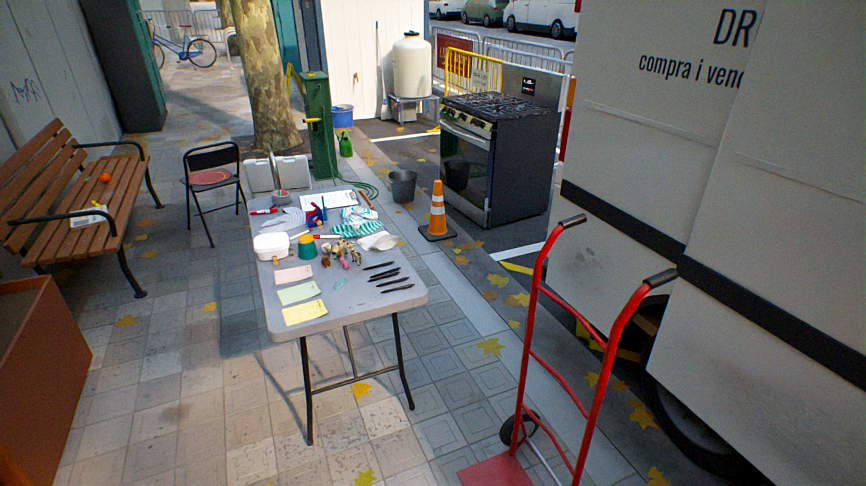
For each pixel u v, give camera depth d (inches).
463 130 143.44
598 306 86.33
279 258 77.42
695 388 66.46
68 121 169.32
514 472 74.22
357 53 253.36
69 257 100.39
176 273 125.59
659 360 71.84
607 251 81.05
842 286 46.70
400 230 148.10
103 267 128.12
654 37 63.67
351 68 255.81
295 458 76.74
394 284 70.97
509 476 73.62
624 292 79.16
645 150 68.97
